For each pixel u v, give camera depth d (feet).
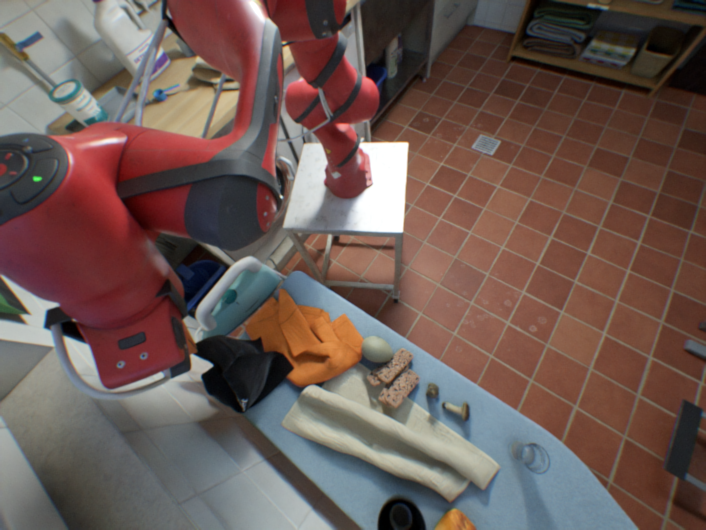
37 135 0.602
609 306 4.946
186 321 4.592
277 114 1.002
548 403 4.477
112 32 3.270
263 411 2.286
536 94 7.223
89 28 3.593
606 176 6.003
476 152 6.713
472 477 1.881
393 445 2.072
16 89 3.350
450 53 8.325
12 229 0.533
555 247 5.508
